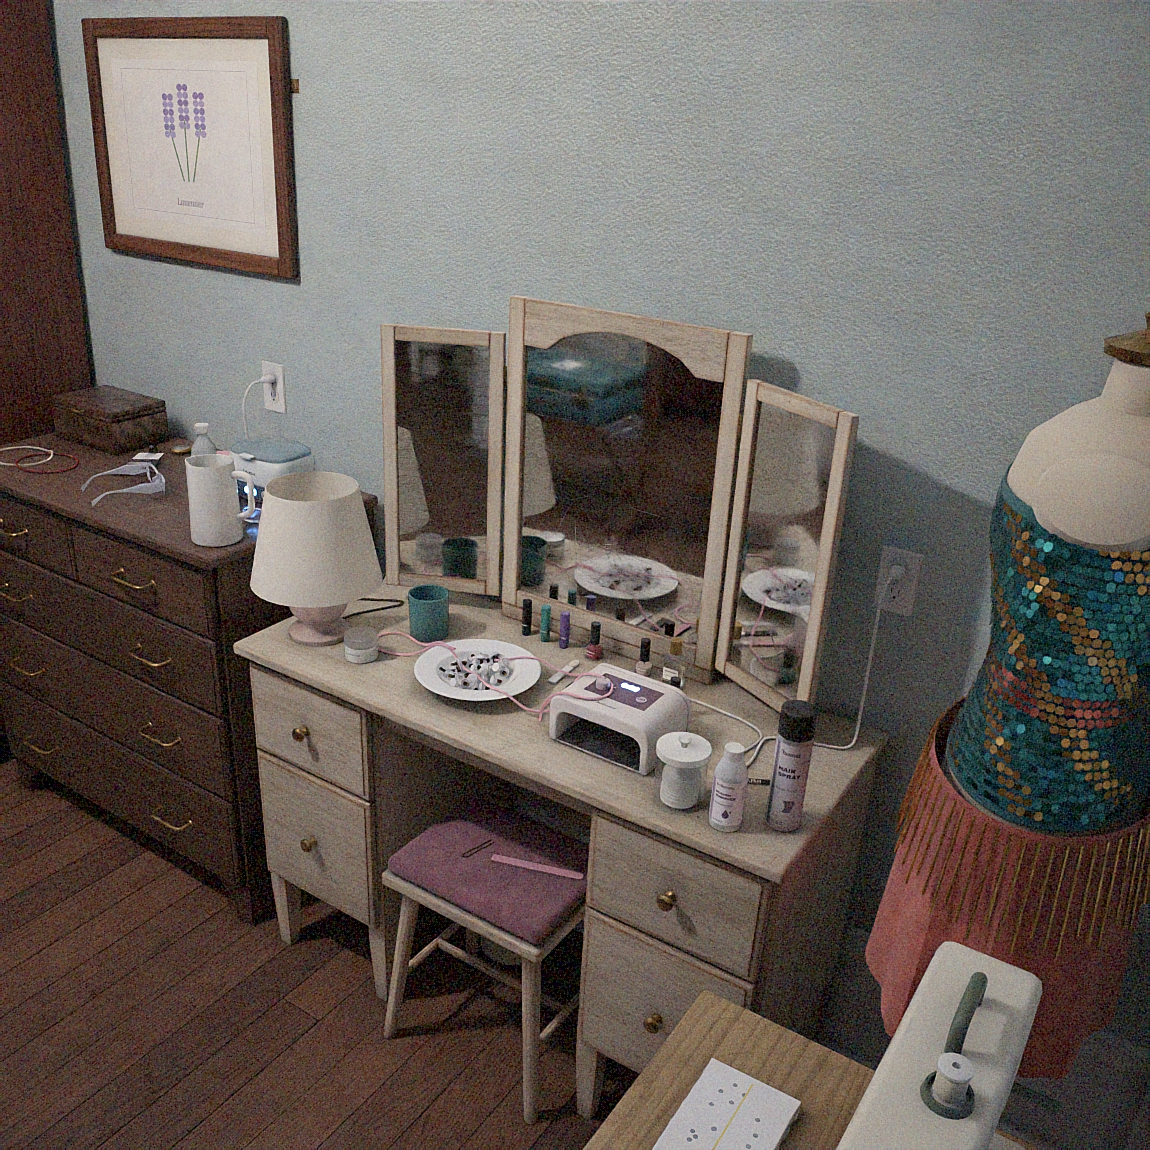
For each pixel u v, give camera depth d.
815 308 1.762
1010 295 1.594
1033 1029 1.348
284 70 2.182
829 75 1.632
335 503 1.962
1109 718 1.242
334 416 2.445
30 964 2.307
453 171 2.059
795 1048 1.277
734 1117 1.163
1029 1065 1.365
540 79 1.897
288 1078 2.079
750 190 1.757
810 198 1.709
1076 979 1.321
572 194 1.937
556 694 1.794
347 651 2.035
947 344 1.666
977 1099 0.869
